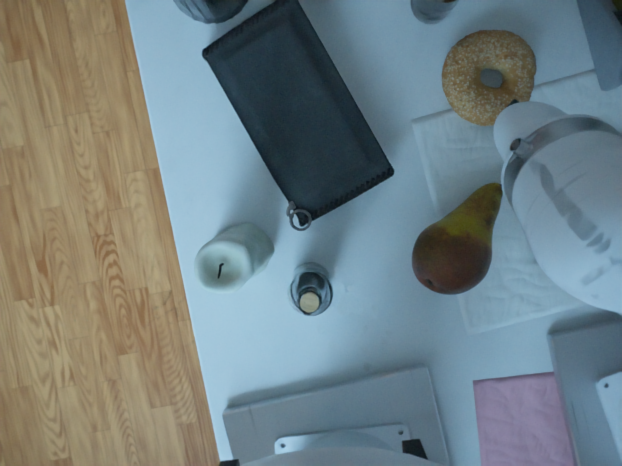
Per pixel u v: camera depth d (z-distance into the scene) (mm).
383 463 85
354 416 519
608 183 264
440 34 510
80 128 1262
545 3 507
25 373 1299
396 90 513
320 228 522
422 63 512
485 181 517
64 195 1272
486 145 515
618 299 271
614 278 262
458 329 527
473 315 525
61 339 1293
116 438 1306
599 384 509
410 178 518
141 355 1293
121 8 1244
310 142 487
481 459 534
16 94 1259
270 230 523
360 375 531
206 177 521
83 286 1284
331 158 486
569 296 523
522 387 529
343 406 518
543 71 511
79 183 1270
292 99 484
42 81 1256
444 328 527
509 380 529
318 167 489
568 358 513
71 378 1298
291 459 89
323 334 528
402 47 511
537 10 507
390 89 513
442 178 518
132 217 1273
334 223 522
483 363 528
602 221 258
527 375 528
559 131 318
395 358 529
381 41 511
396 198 520
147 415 1302
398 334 528
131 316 1287
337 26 510
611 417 511
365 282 525
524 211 311
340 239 523
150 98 517
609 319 524
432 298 525
